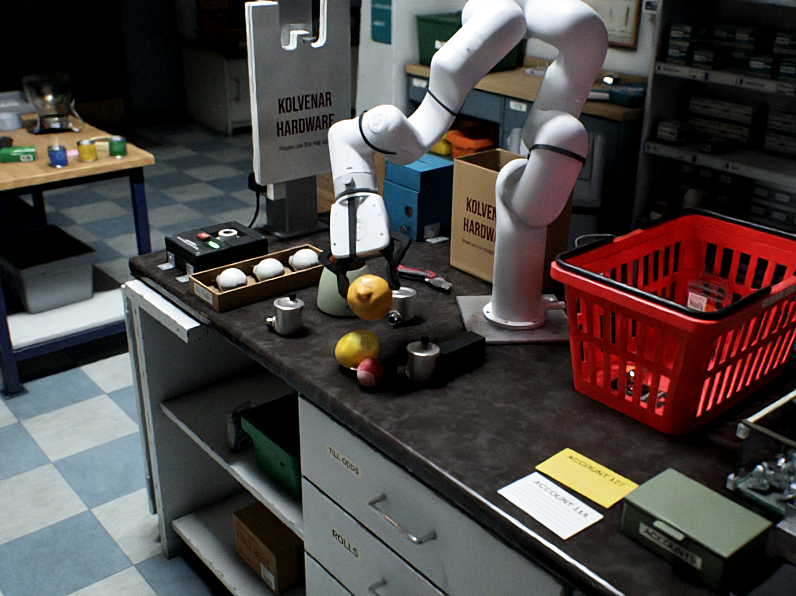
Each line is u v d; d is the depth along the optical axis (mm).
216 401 2194
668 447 1357
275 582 2075
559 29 1478
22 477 2697
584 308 1510
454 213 1958
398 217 2187
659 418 1389
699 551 1077
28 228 3687
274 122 2018
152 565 2350
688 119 3478
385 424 1407
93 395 3143
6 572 2319
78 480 2686
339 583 1636
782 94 2958
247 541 2150
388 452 1379
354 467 1480
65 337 3202
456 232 1971
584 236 3209
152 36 6647
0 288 2987
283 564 2061
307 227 2214
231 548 2236
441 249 2112
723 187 3436
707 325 1247
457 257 1991
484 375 1555
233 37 6454
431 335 1695
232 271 1812
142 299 1948
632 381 1492
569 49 1495
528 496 1237
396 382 1529
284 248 2105
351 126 1514
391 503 1419
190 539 2265
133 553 2392
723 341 1321
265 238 1992
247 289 1803
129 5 6463
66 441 2877
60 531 2470
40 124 3379
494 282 1715
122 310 3368
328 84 2078
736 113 3319
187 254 1922
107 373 3289
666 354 1627
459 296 1840
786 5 2874
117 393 3158
